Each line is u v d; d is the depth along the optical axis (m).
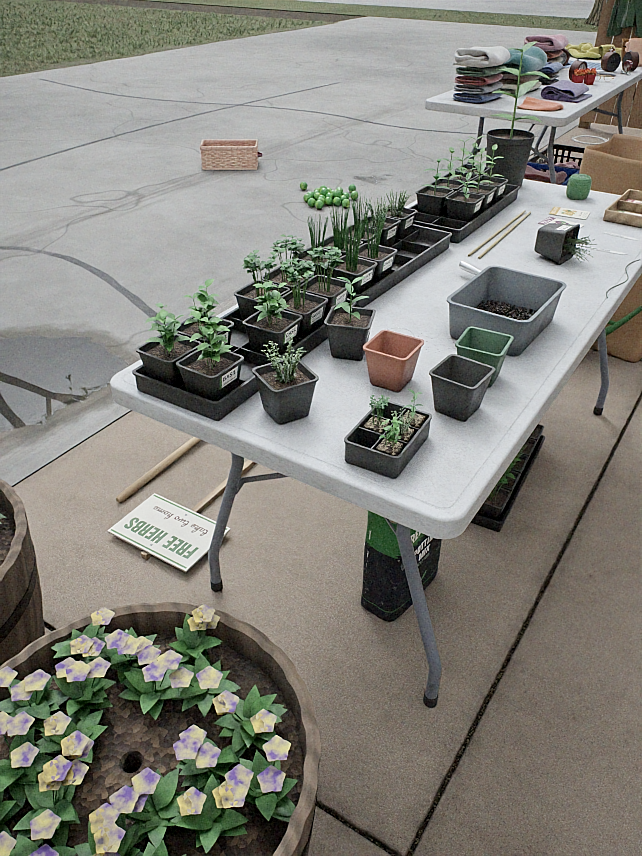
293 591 1.919
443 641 1.788
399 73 8.929
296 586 1.934
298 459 1.192
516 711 1.628
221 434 1.265
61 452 2.420
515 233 2.096
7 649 1.466
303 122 6.608
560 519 2.163
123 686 1.234
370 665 1.727
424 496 1.117
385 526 1.659
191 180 5.054
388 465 1.139
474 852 1.378
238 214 4.458
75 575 1.960
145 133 6.205
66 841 1.016
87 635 1.267
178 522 2.099
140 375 1.332
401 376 1.337
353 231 1.881
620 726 1.600
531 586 1.940
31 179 5.044
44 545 2.055
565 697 1.659
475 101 3.664
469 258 1.932
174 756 1.128
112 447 2.445
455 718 1.613
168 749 1.138
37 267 3.737
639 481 2.316
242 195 4.777
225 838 1.031
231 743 1.150
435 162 5.498
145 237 4.113
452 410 1.283
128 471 2.338
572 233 1.909
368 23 13.735
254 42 11.283
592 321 1.625
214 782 1.035
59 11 15.038
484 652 1.761
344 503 2.215
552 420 2.601
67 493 2.244
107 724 1.174
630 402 2.705
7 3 16.431
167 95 7.631
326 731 1.584
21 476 2.312
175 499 2.225
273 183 5.009
